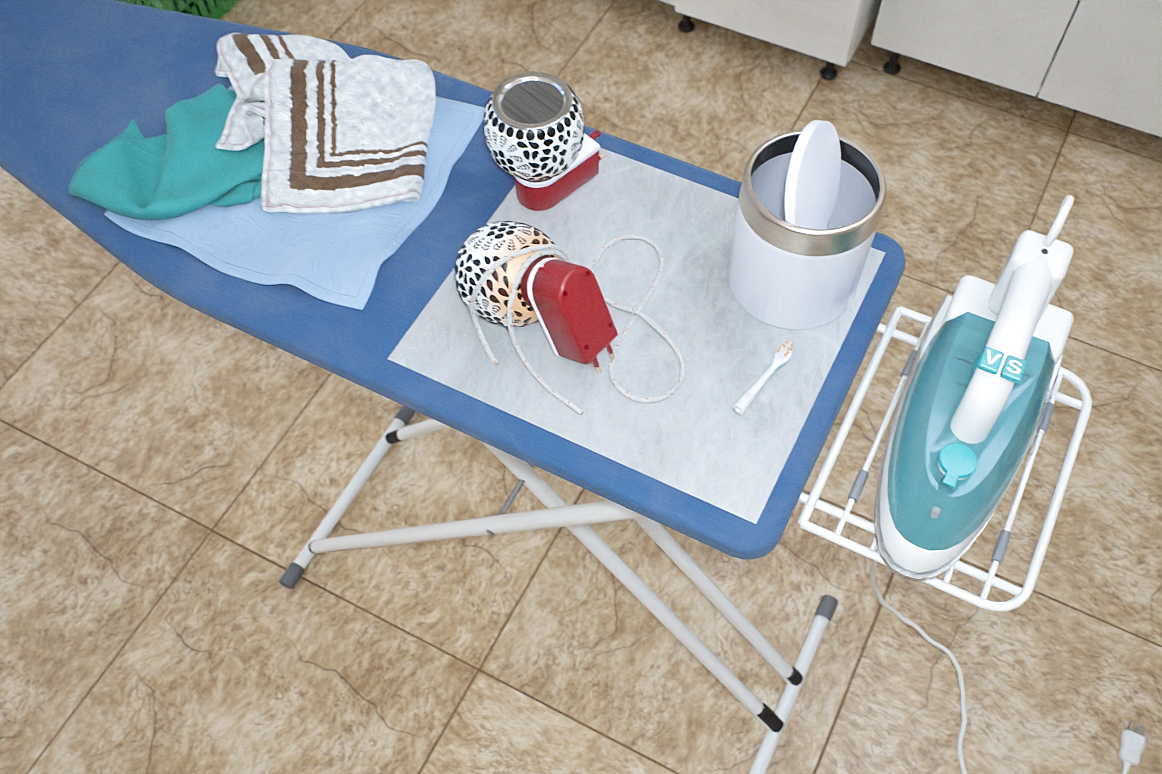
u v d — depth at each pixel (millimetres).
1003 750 1637
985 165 2264
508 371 957
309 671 1713
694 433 922
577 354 917
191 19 1211
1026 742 1642
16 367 2025
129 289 2119
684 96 2382
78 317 2085
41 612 1771
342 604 1772
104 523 1854
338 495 1877
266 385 1998
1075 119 2331
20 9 1224
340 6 2555
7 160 1103
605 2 2551
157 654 1731
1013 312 827
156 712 1682
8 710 1687
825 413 932
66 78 1163
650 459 909
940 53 2249
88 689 1703
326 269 1017
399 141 1093
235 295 1007
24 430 1953
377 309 996
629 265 1018
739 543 871
